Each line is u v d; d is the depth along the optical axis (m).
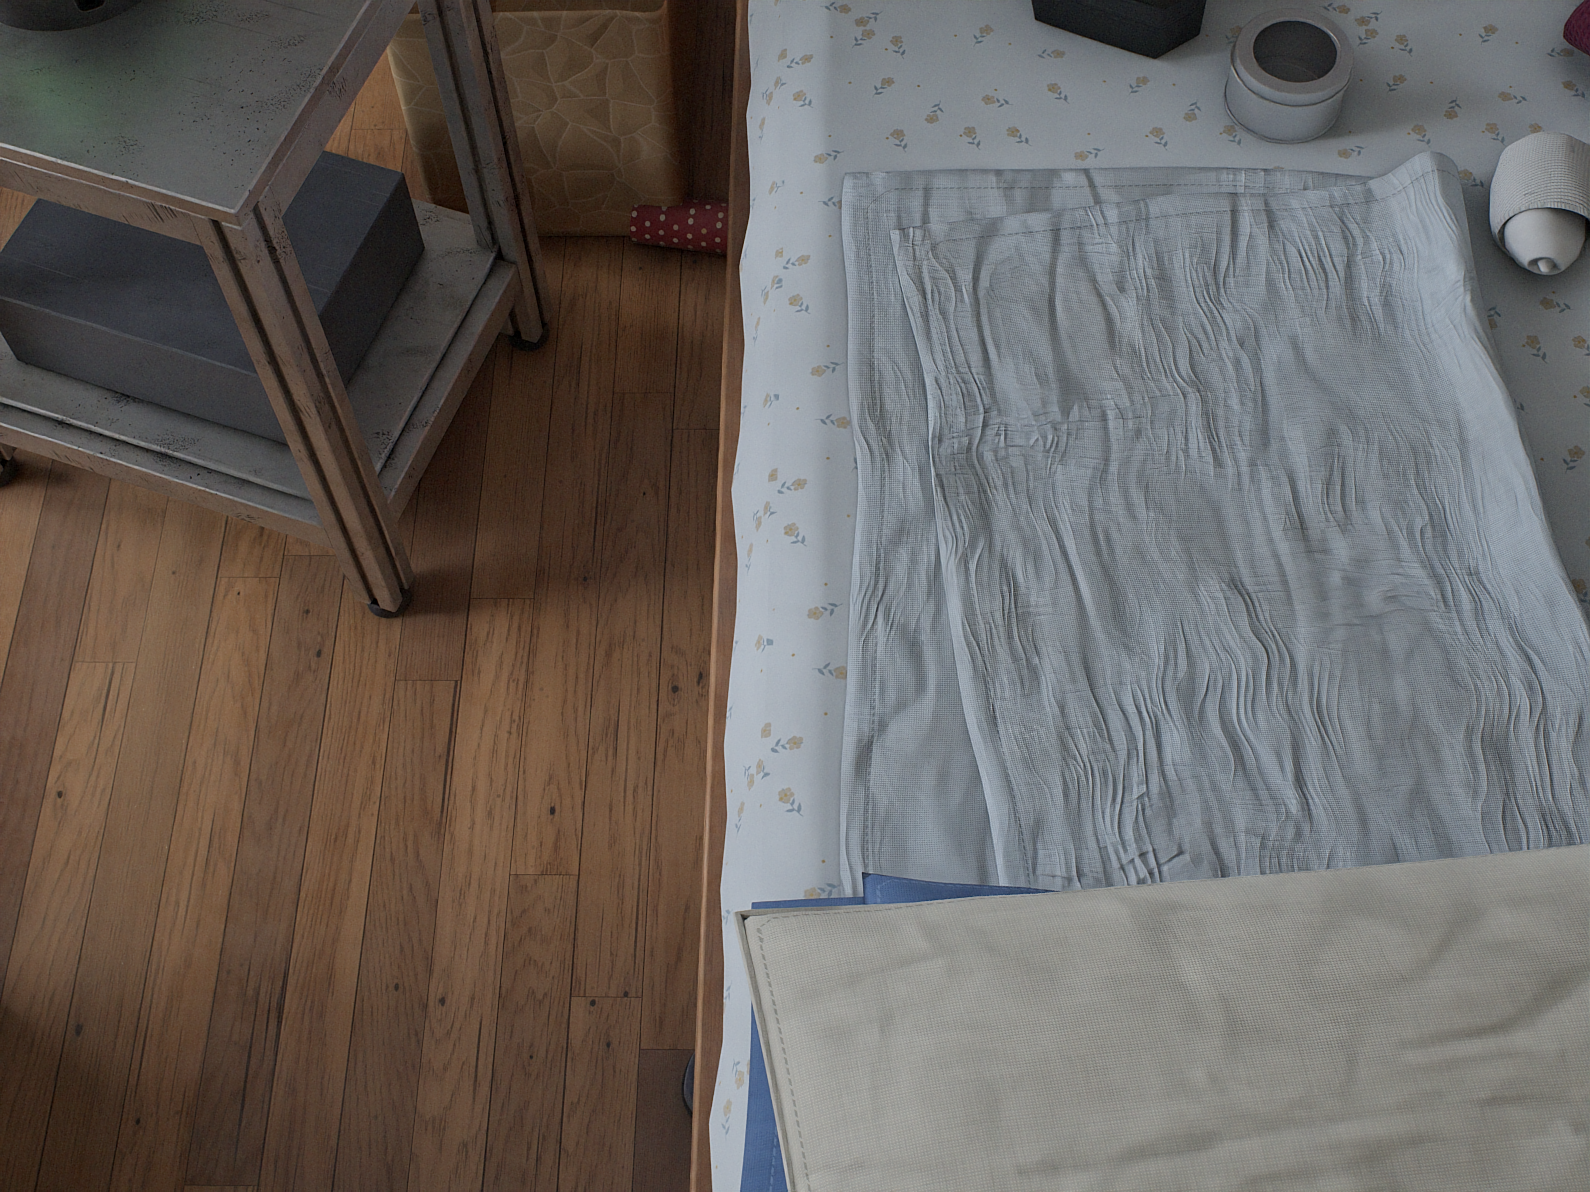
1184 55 1.293
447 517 1.840
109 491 1.863
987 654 1.083
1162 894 0.800
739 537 1.188
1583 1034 0.732
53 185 1.360
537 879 1.669
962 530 1.120
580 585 1.803
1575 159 1.177
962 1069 0.753
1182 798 1.041
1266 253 1.208
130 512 1.851
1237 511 1.123
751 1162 0.924
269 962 1.640
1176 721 1.062
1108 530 1.119
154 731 1.743
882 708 1.071
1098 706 1.067
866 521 1.127
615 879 1.668
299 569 1.818
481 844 1.685
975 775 1.052
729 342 1.478
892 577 1.110
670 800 1.701
